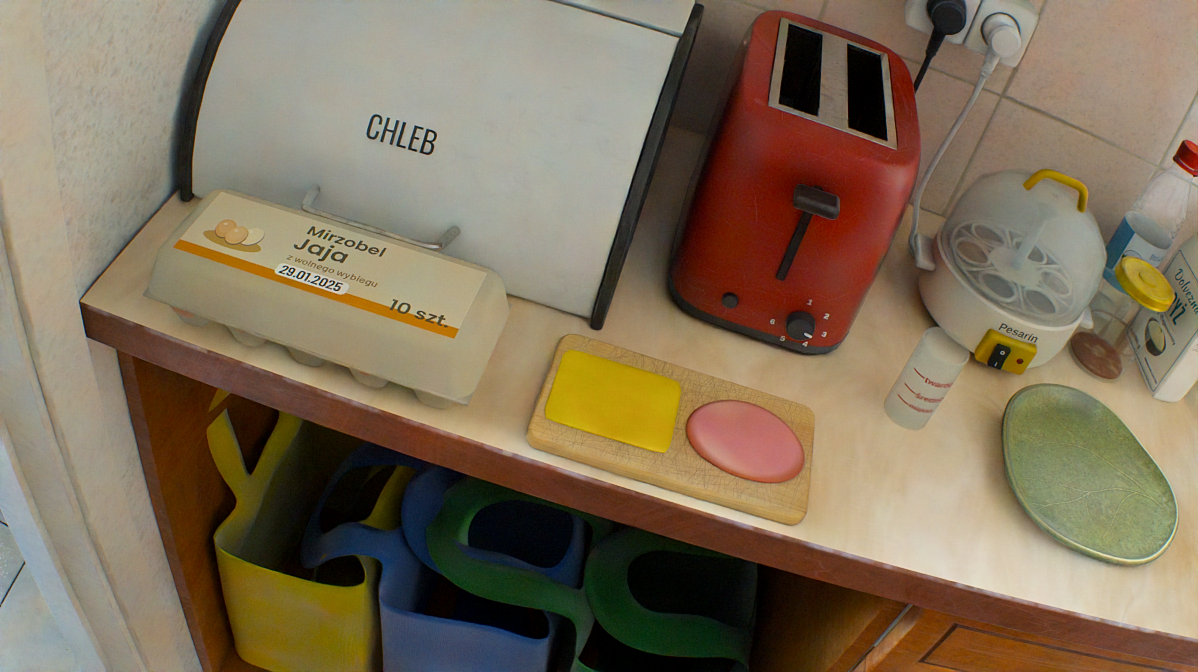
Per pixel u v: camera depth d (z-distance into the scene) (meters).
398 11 0.729
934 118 0.939
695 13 0.802
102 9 0.564
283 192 0.742
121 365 0.758
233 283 0.618
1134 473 0.769
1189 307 0.829
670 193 0.923
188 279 0.622
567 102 0.716
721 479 0.664
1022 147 0.935
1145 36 0.814
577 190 0.715
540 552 1.399
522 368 0.715
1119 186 0.932
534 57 0.725
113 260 0.697
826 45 0.804
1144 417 0.847
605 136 0.714
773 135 0.677
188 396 0.891
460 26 0.729
